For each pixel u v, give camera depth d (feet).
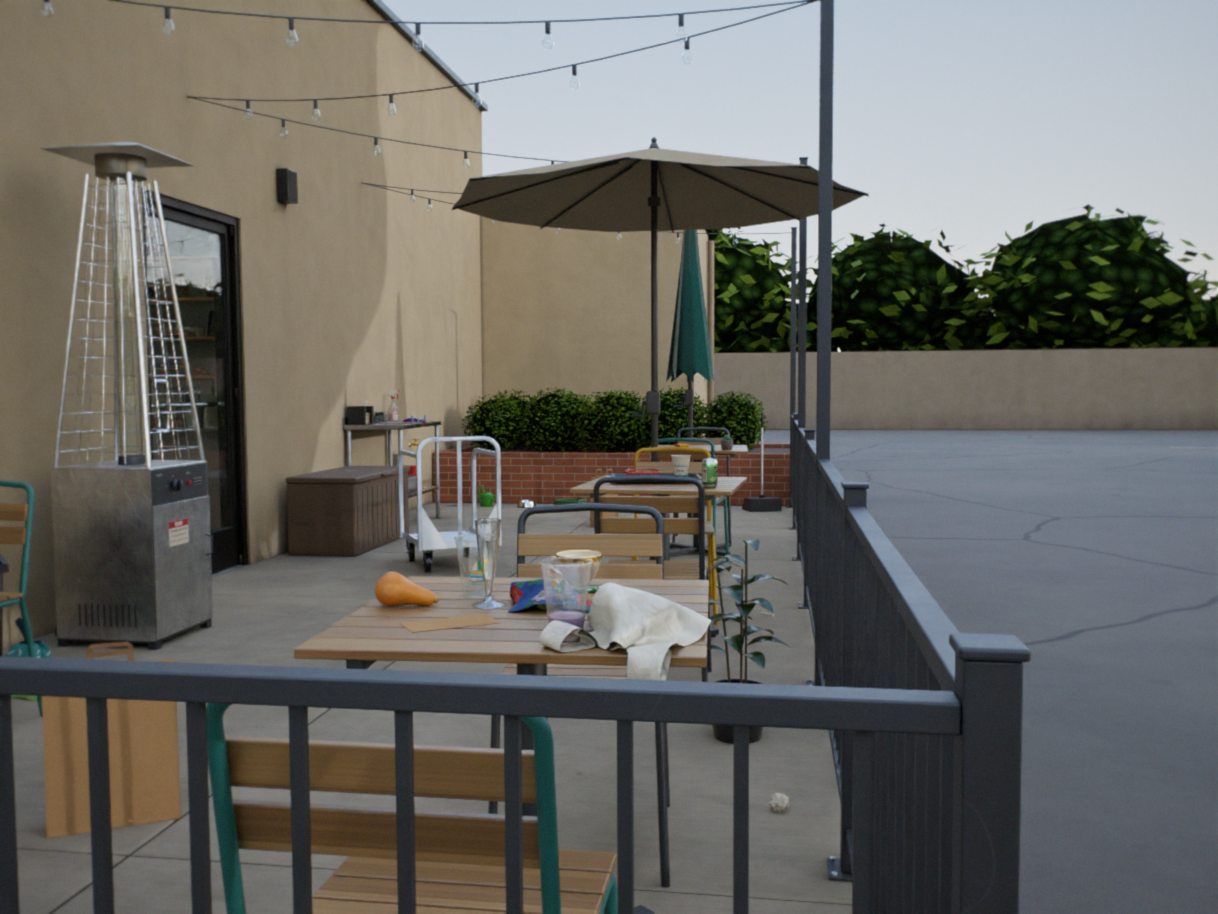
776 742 11.465
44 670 3.560
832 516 10.995
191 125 20.780
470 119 39.848
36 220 16.434
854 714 3.151
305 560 23.721
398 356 32.295
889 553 5.854
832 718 3.162
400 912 3.465
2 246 15.715
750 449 37.932
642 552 9.483
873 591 6.538
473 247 40.320
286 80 24.812
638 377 40.645
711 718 3.219
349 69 28.484
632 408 35.976
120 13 18.525
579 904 4.809
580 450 38.982
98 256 17.938
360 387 29.330
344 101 28.160
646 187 21.214
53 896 8.105
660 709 3.242
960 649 3.065
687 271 28.139
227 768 4.010
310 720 12.338
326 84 27.025
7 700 3.669
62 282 17.036
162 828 9.350
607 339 40.733
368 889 4.965
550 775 3.778
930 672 4.161
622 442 35.783
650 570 9.462
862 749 3.197
